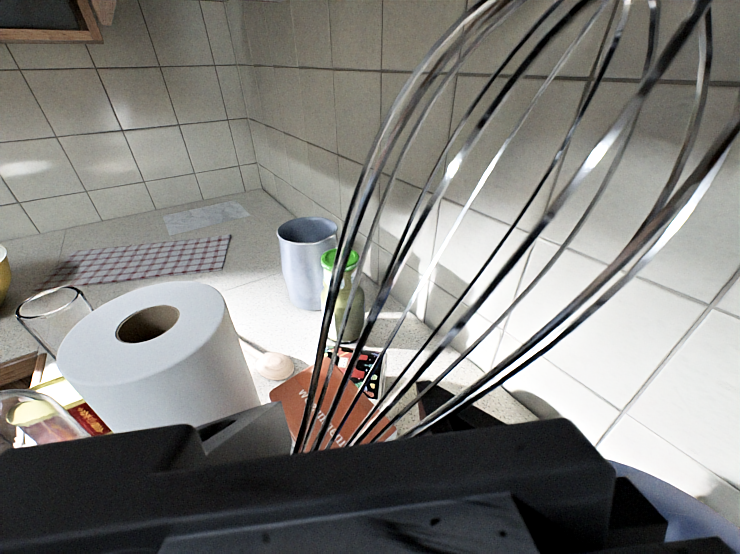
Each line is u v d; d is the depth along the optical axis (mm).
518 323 425
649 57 57
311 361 530
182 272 750
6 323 618
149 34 874
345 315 83
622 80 259
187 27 909
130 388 195
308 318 617
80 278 736
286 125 847
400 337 572
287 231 615
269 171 1105
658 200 58
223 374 242
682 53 226
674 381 298
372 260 702
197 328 227
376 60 483
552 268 360
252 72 923
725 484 292
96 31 651
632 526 50
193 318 236
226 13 938
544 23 289
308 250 551
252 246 855
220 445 58
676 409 304
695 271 259
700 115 53
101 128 908
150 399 205
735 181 226
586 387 377
